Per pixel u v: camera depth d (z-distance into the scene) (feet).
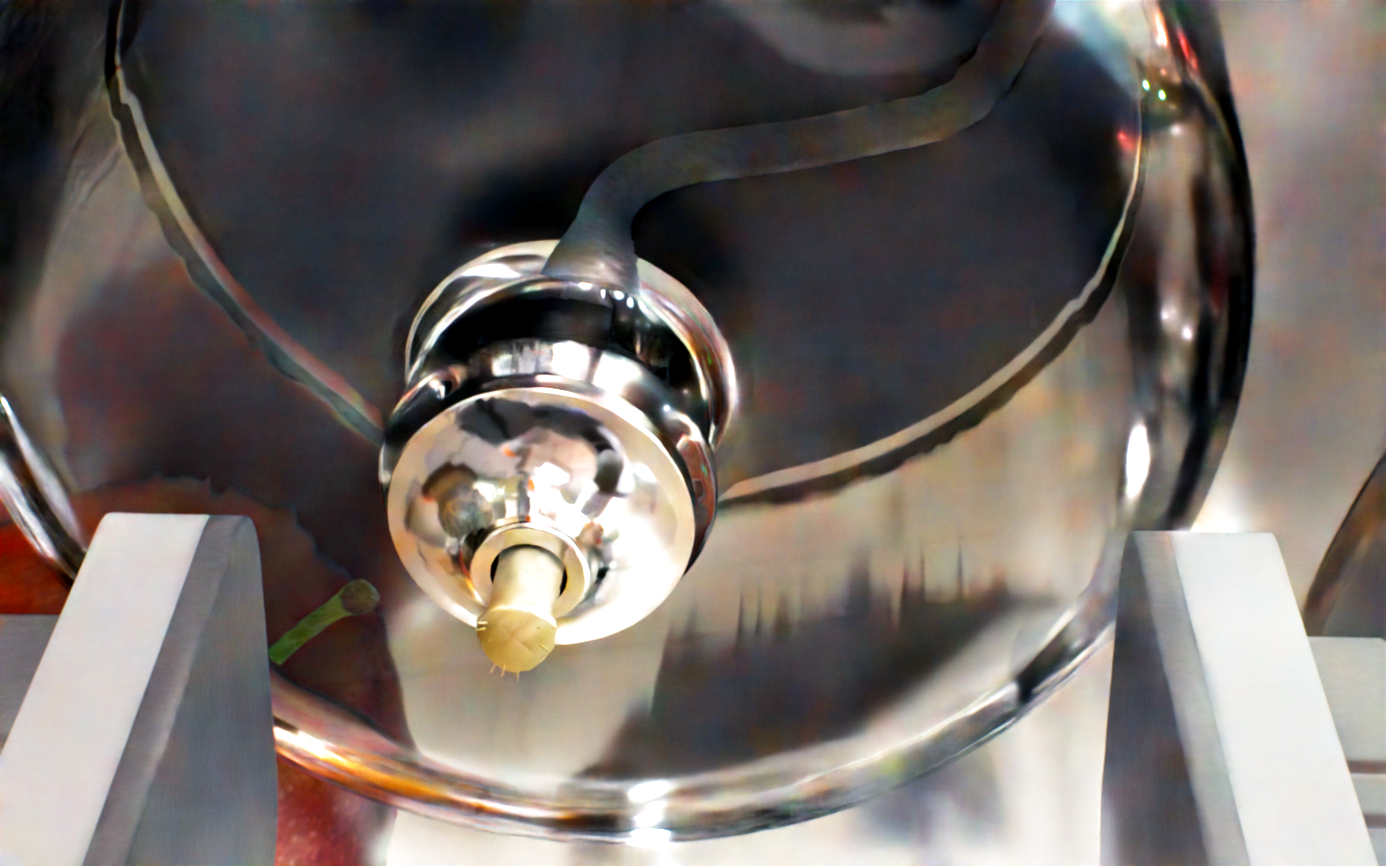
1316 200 0.767
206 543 0.436
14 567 0.756
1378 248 0.774
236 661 0.441
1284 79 0.748
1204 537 0.440
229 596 0.434
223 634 0.430
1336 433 0.807
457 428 0.547
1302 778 0.382
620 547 0.553
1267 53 0.745
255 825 0.461
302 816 0.747
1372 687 0.426
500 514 0.542
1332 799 0.378
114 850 0.366
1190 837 0.382
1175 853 0.395
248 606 0.451
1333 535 0.826
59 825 0.371
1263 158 0.761
